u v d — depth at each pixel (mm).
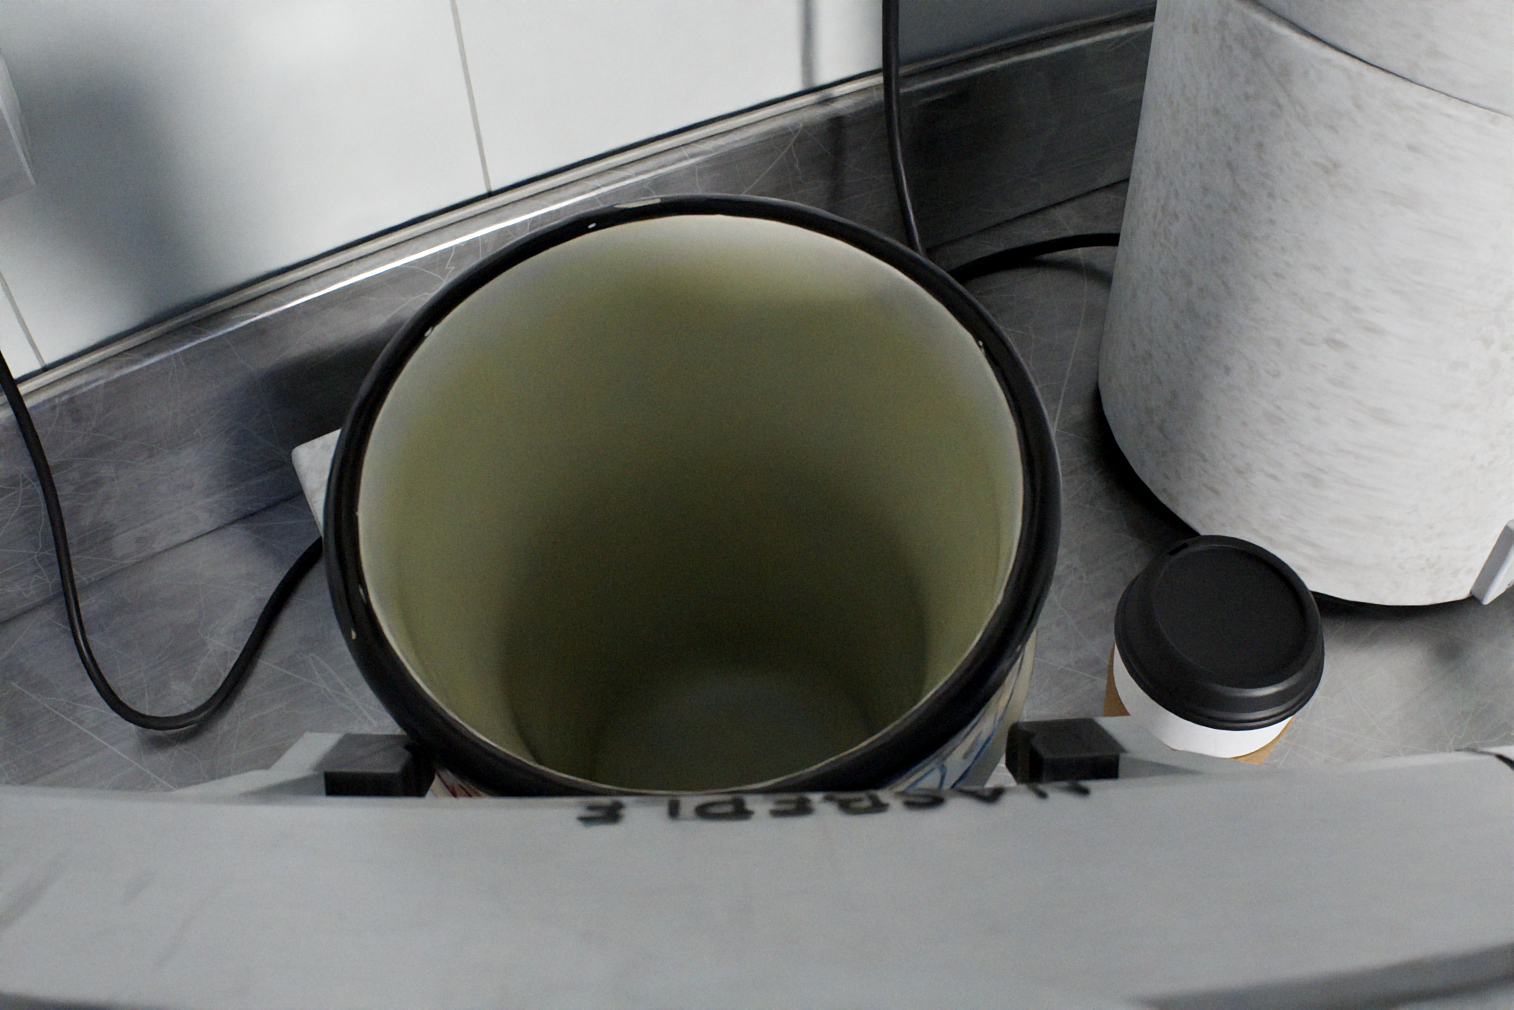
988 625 128
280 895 78
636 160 548
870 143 591
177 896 77
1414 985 65
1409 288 375
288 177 484
